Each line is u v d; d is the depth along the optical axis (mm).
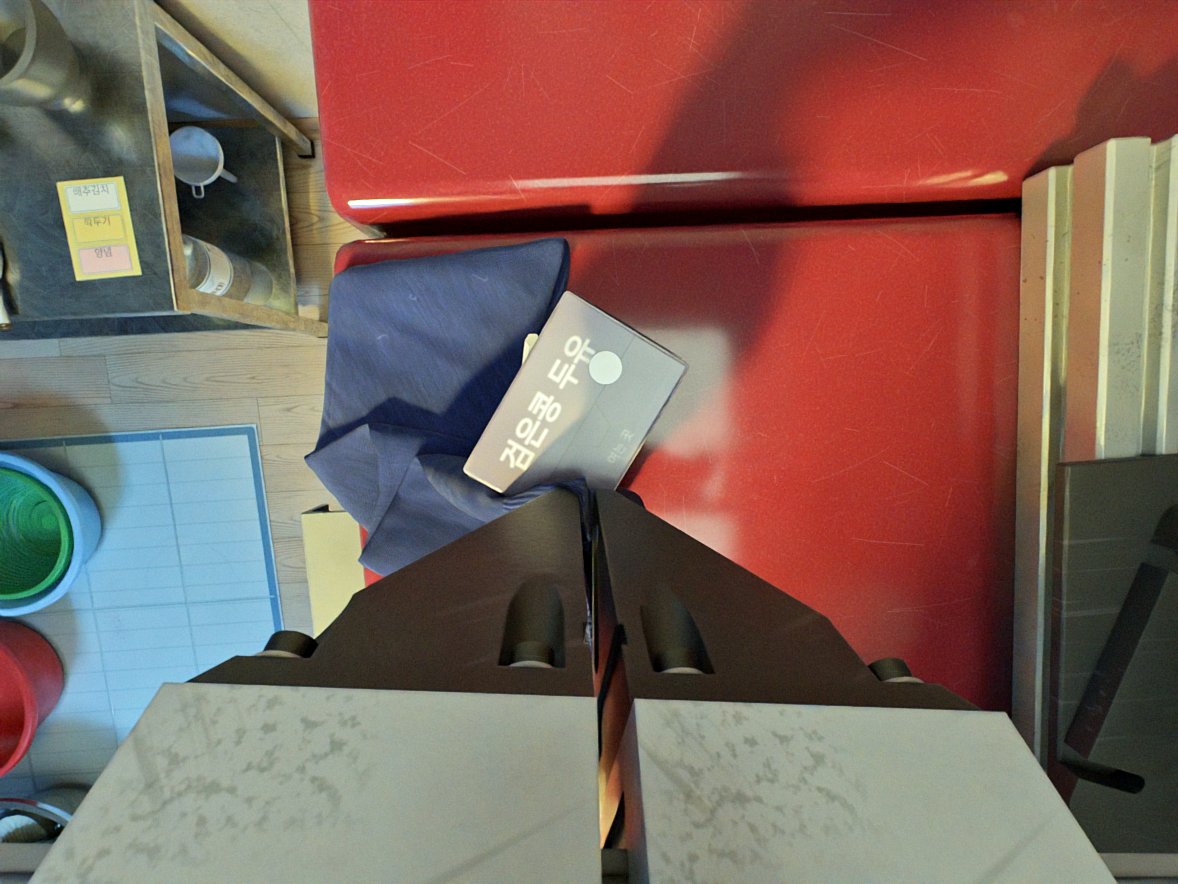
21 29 662
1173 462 195
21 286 718
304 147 1096
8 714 1261
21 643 1173
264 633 1254
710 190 226
